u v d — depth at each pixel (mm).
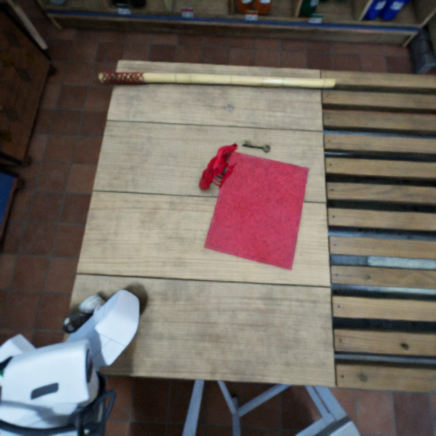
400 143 537
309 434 397
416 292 630
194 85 569
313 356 432
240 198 499
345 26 1462
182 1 1516
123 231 484
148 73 552
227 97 562
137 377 1135
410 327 609
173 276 464
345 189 509
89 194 1351
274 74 579
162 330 440
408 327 609
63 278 1239
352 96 566
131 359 428
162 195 503
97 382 226
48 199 1340
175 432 1083
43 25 1637
